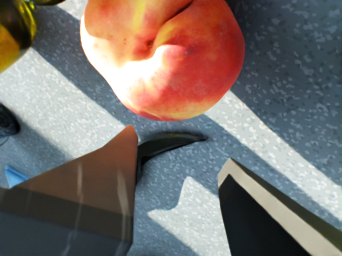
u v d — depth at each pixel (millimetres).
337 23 232
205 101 226
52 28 351
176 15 211
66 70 378
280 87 277
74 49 354
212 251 454
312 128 285
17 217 65
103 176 88
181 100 220
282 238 119
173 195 422
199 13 210
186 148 365
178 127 352
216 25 211
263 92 286
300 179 321
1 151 559
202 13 210
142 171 422
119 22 214
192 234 452
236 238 139
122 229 71
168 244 494
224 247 437
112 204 76
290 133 297
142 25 214
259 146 320
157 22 212
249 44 268
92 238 68
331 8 228
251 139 320
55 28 349
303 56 254
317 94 266
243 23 260
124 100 235
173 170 395
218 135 335
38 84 414
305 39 247
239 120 313
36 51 382
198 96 220
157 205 450
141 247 535
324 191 317
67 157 480
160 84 214
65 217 68
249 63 277
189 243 468
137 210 478
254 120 306
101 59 227
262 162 330
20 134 501
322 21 235
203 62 208
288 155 312
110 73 230
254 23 256
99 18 217
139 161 396
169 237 482
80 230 67
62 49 362
